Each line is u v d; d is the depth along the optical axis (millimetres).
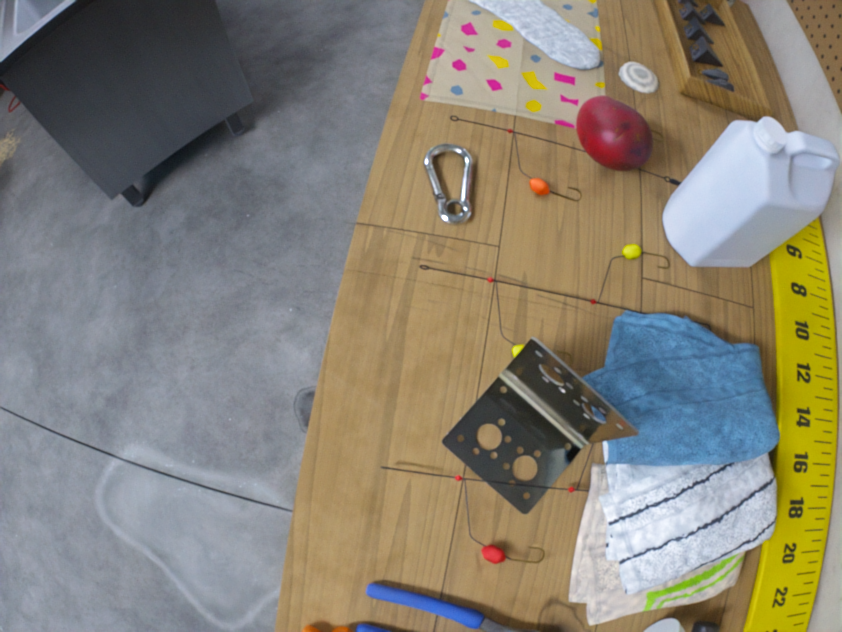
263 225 1453
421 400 433
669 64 550
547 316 453
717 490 353
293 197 1478
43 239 1441
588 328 452
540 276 463
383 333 446
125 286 1398
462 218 465
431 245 468
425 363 440
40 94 800
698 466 364
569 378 329
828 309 456
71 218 1462
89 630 1115
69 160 1530
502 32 546
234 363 1347
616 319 447
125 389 1318
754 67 524
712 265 462
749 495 352
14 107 1628
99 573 1171
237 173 1500
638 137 428
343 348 442
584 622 385
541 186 471
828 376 435
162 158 1331
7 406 1284
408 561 398
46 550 1172
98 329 1361
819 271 468
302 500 409
